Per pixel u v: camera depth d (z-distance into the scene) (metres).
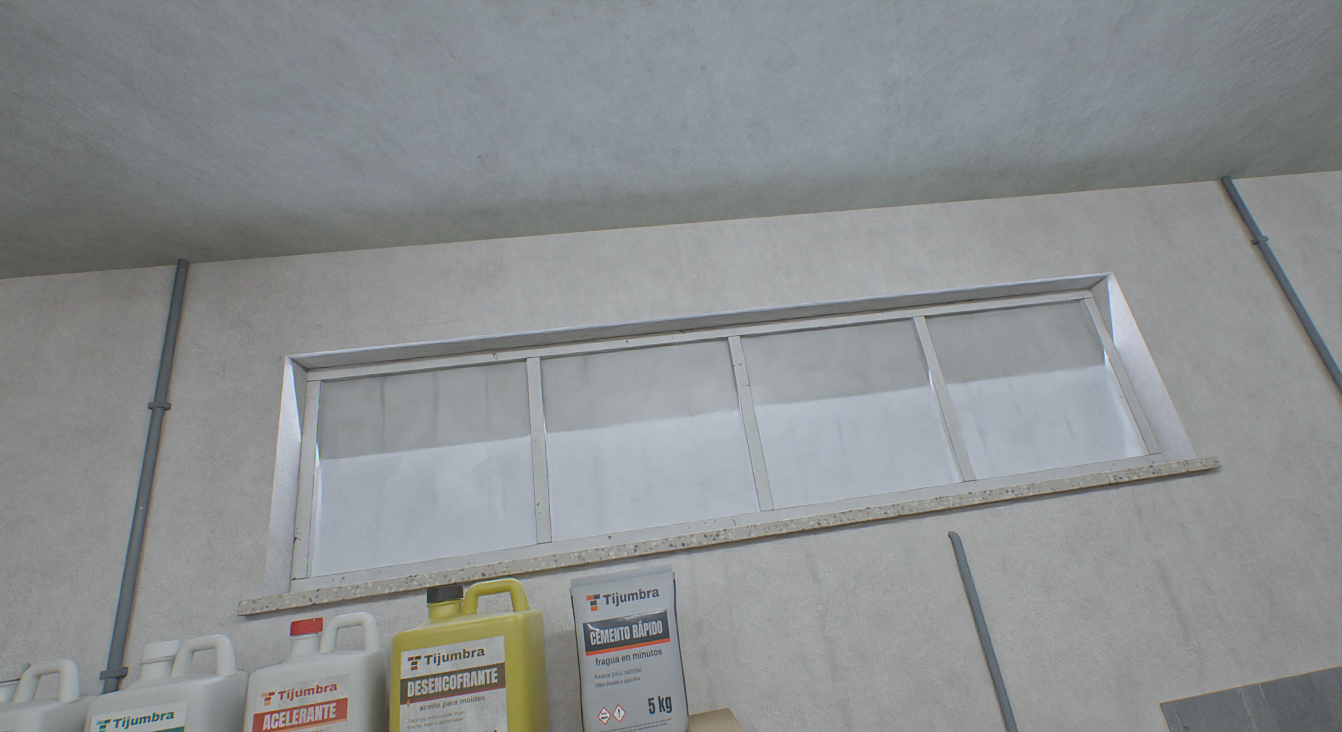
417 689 0.914
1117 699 1.213
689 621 1.202
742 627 1.206
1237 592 1.312
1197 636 1.271
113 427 1.249
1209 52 1.237
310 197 1.246
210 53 0.913
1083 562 1.309
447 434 1.413
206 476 1.229
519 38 0.968
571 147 1.222
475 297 1.424
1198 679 1.240
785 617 1.219
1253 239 1.667
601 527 1.359
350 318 1.380
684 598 1.217
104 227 1.239
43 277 1.356
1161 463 1.385
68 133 1.010
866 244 1.570
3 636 1.099
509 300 1.428
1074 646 1.244
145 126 1.020
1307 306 1.611
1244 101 1.412
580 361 1.640
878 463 1.466
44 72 0.902
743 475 1.429
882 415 1.513
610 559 1.211
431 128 1.119
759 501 1.391
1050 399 1.568
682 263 1.504
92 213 1.196
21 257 1.289
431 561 1.287
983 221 1.628
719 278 1.497
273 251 1.400
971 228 1.616
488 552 1.303
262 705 0.912
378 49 0.949
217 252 1.373
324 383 1.427
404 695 0.912
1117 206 1.685
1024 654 1.230
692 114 1.185
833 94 1.191
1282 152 1.656
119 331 1.325
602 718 0.958
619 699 0.967
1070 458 1.512
